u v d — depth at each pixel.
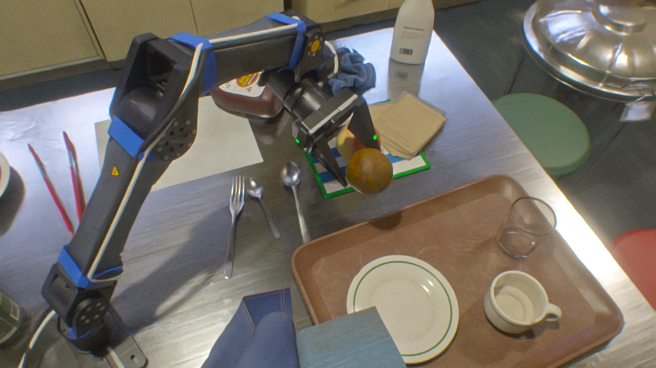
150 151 0.530
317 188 0.877
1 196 0.848
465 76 1.068
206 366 0.669
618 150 2.143
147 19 2.152
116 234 0.583
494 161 0.925
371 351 0.681
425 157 0.927
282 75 0.719
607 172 2.066
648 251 1.122
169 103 0.509
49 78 2.307
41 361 0.684
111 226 0.545
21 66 2.153
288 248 0.803
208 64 0.540
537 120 1.362
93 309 0.610
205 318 0.728
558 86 1.503
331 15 2.418
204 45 0.529
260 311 0.734
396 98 1.004
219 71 0.566
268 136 0.948
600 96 1.419
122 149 0.546
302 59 0.673
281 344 0.672
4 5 1.925
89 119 0.963
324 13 2.393
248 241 0.808
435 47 1.125
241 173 0.892
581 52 1.420
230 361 0.679
